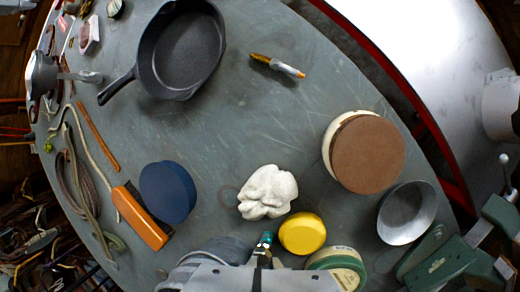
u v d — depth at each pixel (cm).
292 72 21.6
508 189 13.4
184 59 24.7
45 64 14.0
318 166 24.7
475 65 21.8
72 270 130.5
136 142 30.0
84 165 35.2
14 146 95.6
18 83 71.3
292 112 23.9
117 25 26.2
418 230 21.3
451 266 16.5
